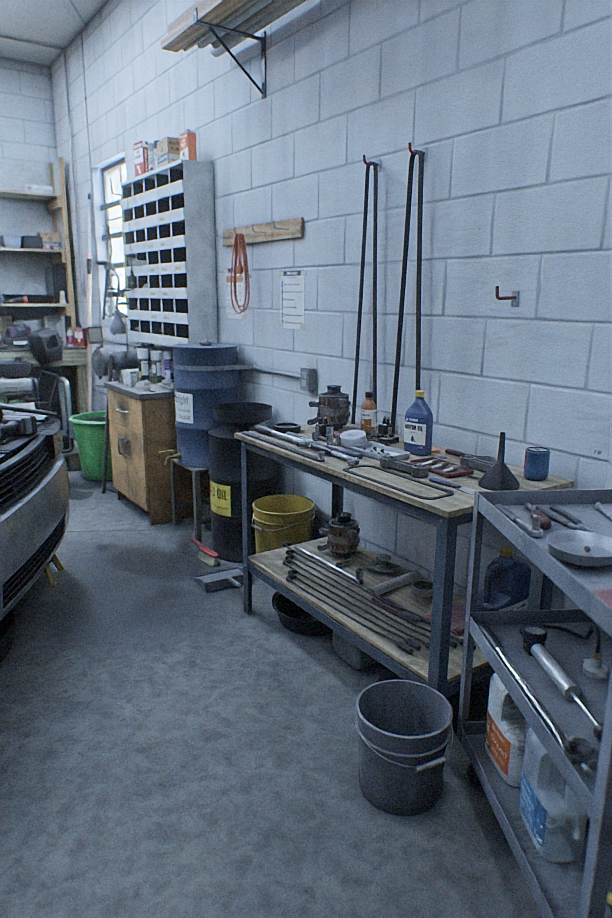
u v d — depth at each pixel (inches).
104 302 183.93
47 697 88.37
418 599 95.14
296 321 126.74
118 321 169.60
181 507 154.49
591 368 76.82
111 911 57.78
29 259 245.85
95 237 220.21
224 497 131.16
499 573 82.64
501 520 59.92
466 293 90.97
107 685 91.19
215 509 133.68
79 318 248.66
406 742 65.93
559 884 54.97
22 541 92.23
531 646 64.14
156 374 163.55
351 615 90.21
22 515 93.02
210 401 138.75
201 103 147.01
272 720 83.95
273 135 125.06
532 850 58.34
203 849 64.32
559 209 77.56
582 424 78.73
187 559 134.89
